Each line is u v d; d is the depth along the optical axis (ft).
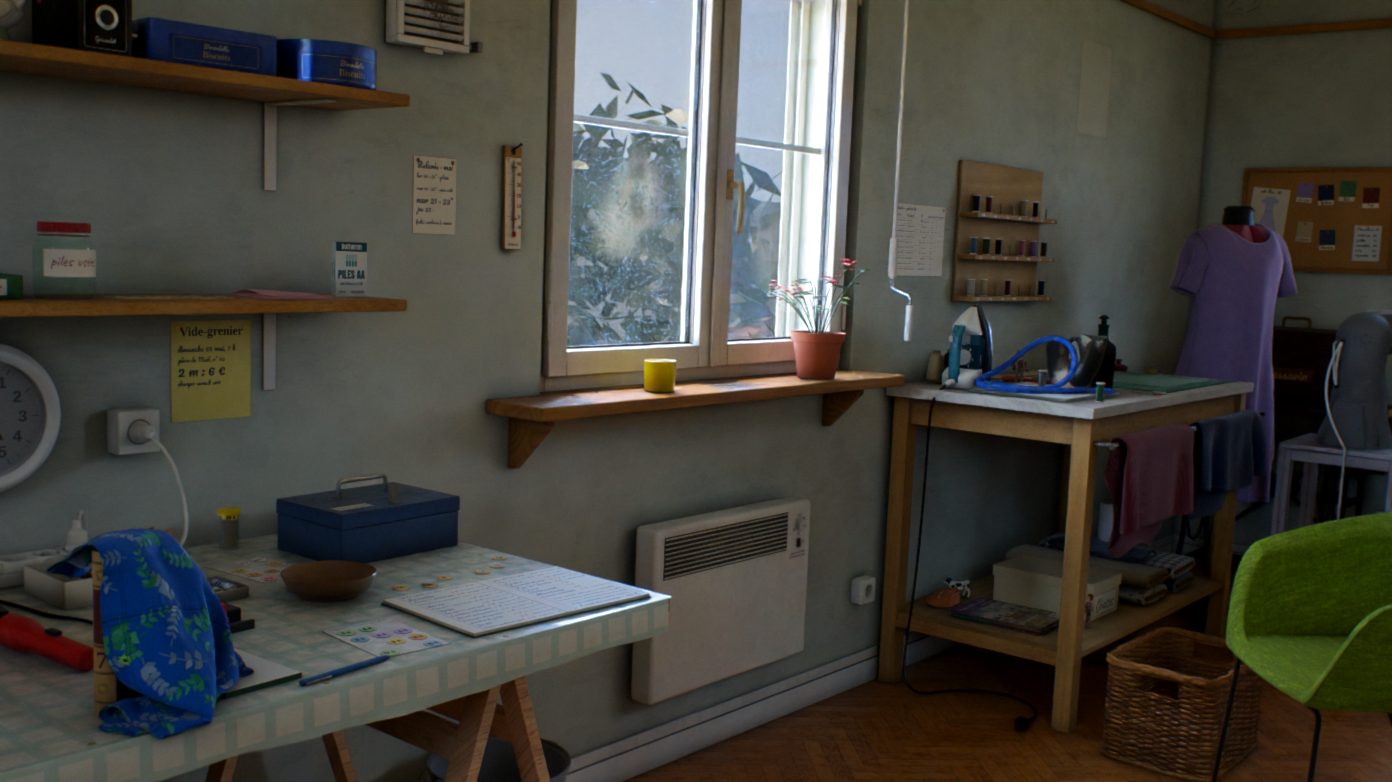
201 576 5.091
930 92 12.997
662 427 10.477
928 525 13.848
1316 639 9.808
